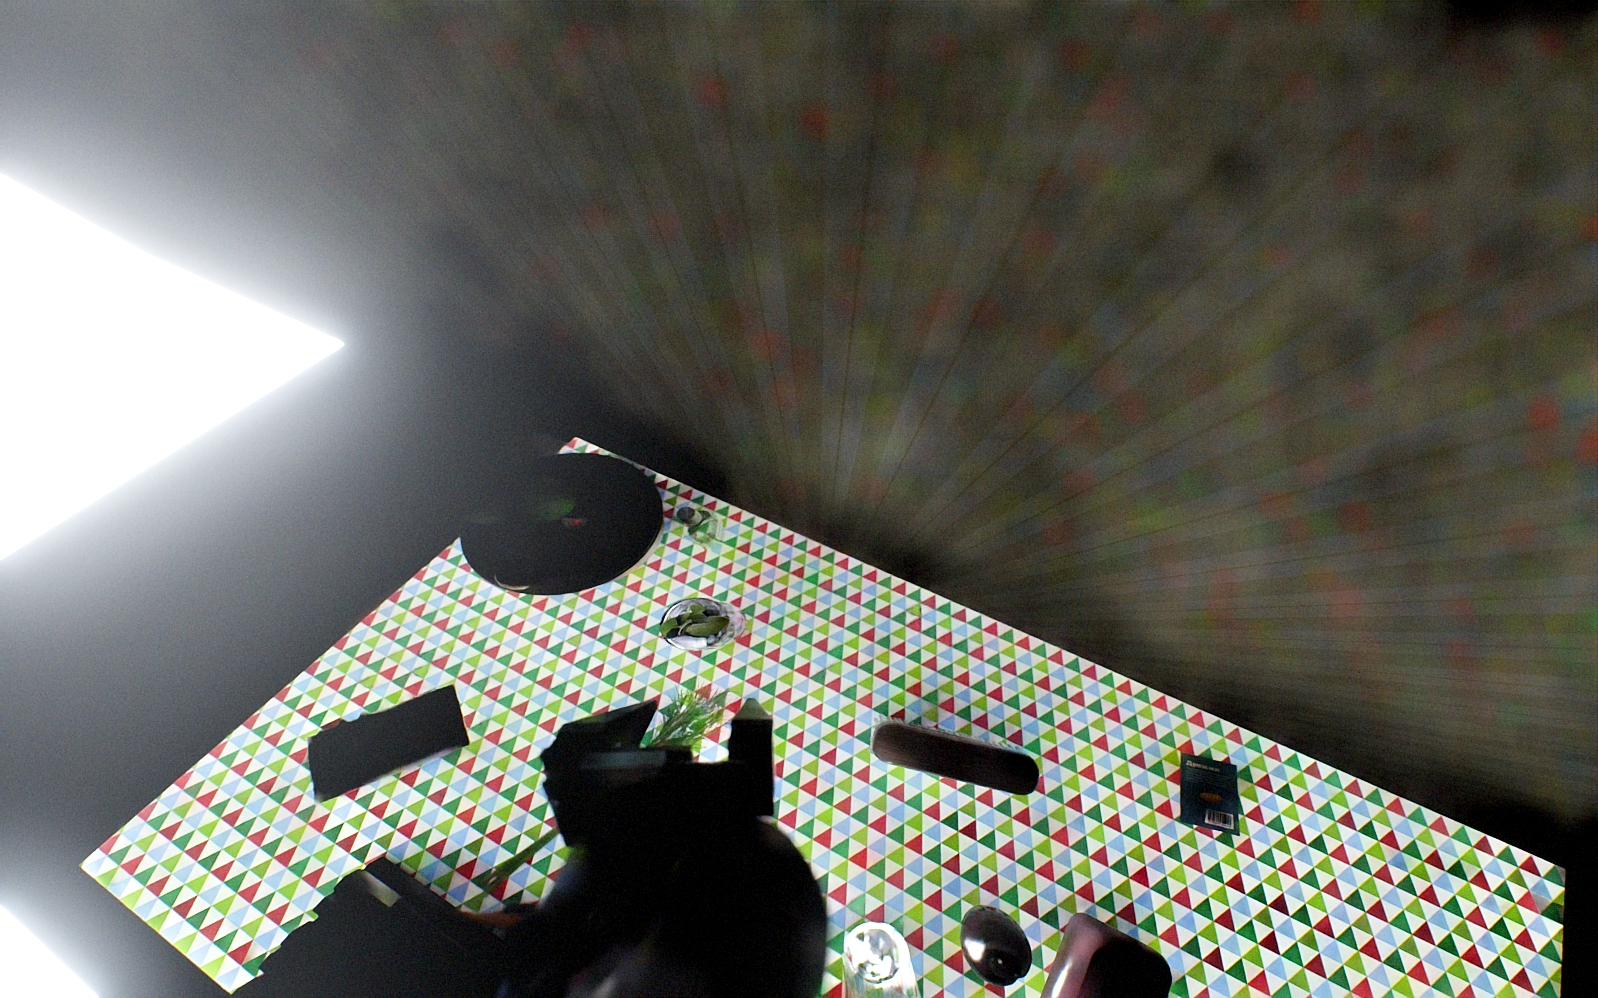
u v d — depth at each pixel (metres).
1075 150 0.150
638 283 0.353
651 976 0.100
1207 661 0.602
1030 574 0.593
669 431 0.740
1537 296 0.134
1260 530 0.294
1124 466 0.295
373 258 0.589
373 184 0.396
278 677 1.181
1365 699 0.480
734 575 0.575
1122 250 0.173
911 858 0.452
